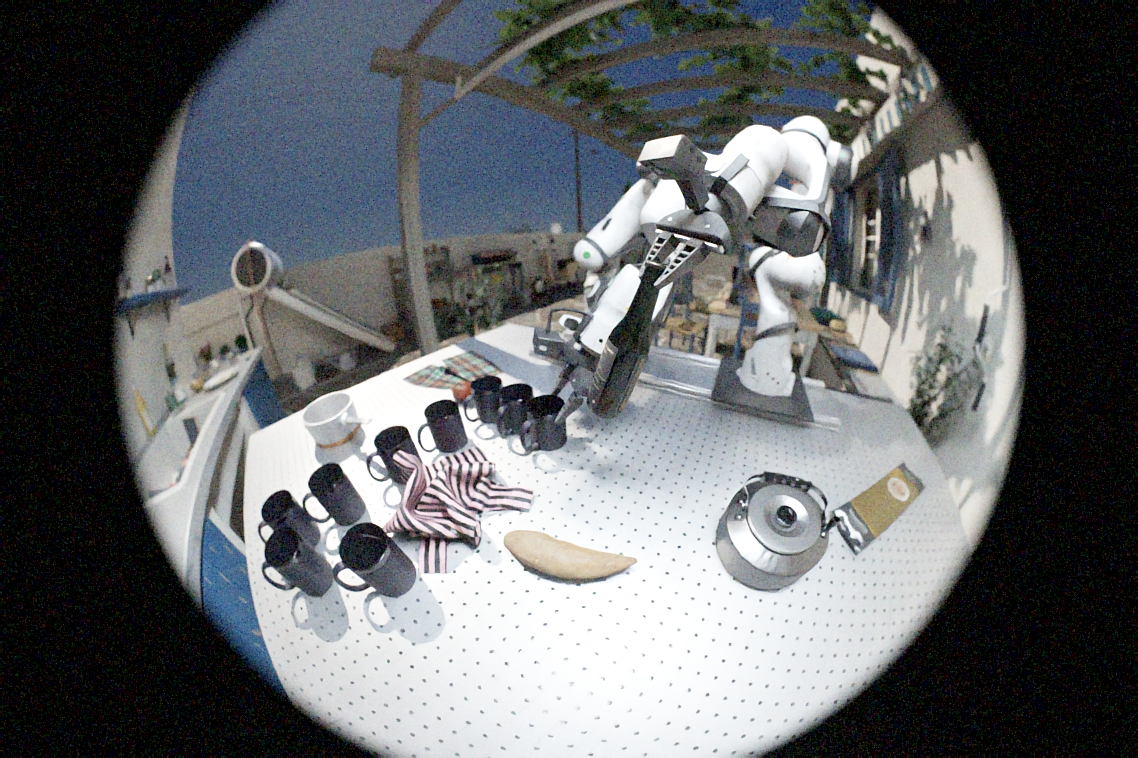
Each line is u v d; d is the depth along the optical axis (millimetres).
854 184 1531
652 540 329
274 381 2289
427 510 358
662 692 110
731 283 2805
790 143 305
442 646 165
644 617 221
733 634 159
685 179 254
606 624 212
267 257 1458
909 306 811
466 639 182
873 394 952
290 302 1827
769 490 301
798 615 142
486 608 231
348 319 2648
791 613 151
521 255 5951
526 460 514
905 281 850
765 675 84
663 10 709
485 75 1037
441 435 503
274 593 116
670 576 267
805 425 501
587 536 348
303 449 456
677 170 240
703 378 785
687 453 500
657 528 349
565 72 1504
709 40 839
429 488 354
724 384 674
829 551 208
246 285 1307
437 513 356
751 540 242
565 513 392
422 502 355
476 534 324
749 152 246
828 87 759
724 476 425
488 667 149
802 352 2564
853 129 1139
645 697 108
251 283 1352
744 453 470
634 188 692
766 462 433
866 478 293
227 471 311
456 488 398
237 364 721
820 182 264
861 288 1802
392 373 888
